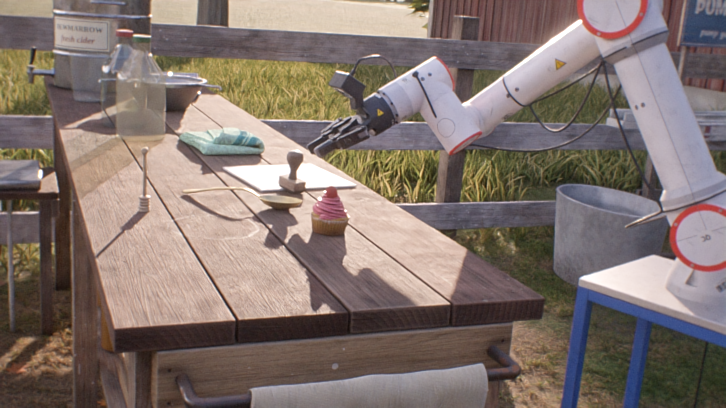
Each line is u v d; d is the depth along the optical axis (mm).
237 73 10401
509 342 1166
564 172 6422
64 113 2415
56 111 2439
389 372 1109
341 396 994
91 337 2269
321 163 1977
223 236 1351
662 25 1440
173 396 1010
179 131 2259
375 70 12839
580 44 1628
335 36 4023
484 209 4564
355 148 4207
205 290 1107
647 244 3720
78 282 2219
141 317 1004
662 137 1446
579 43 1628
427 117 1703
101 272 1146
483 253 4322
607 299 1627
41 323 2983
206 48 3824
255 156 2001
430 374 1041
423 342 1116
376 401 1008
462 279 1225
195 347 1010
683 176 1440
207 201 1561
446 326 1133
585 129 4662
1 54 10511
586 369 3028
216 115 2580
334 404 991
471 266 1288
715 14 4306
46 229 2906
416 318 1109
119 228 1352
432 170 5947
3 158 5065
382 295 1135
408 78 1693
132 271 1158
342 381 1003
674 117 1435
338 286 1157
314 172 1850
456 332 1130
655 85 1438
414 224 1503
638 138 4805
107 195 1549
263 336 1037
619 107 10553
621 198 4175
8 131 3620
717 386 2991
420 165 5898
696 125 1449
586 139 4682
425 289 1171
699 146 1440
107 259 1200
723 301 1561
